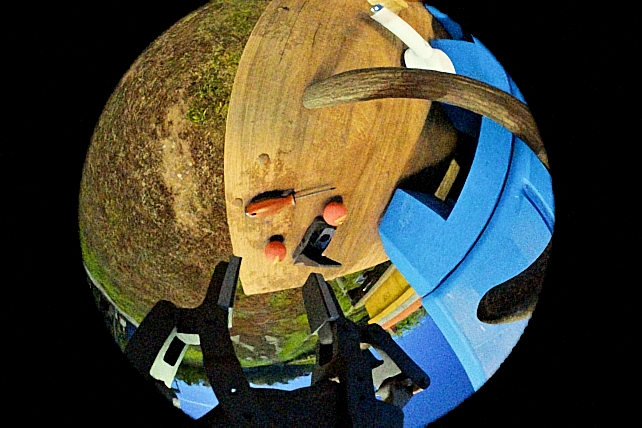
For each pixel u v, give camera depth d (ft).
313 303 0.263
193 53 0.625
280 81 0.423
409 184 1.115
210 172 2.029
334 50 0.380
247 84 0.382
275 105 0.481
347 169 0.798
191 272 2.909
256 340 8.692
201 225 2.401
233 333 6.458
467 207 0.513
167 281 2.673
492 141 0.291
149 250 1.979
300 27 0.258
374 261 1.702
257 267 0.967
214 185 2.183
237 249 0.812
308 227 0.933
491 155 0.323
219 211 2.470
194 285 3.181
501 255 0.282
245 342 8.703
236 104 0.416
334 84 0.294
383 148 0.803
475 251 0.444
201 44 0.575
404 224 0.933
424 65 0.343
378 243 1.456
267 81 0.405
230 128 0.464
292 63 0.384
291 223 0.863
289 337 11.175
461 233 0.548
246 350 11.713
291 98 0.485
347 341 0.165
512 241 0.223
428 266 0.737
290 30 0.261
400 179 1.028
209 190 2.172
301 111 0.535
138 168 1.166
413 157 0.951
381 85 0.184
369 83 0.203
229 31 0.637
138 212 1.509
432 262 0.714
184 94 1.069
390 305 2.310
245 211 0.636
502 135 0.210
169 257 2.379
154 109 0.864
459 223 0.562
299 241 0.974
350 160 0.771
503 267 0.254
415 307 1.817
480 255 0.410
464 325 0.373
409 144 0.861
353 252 1.341
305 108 0.532
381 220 1.228
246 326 6.183
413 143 0.869
